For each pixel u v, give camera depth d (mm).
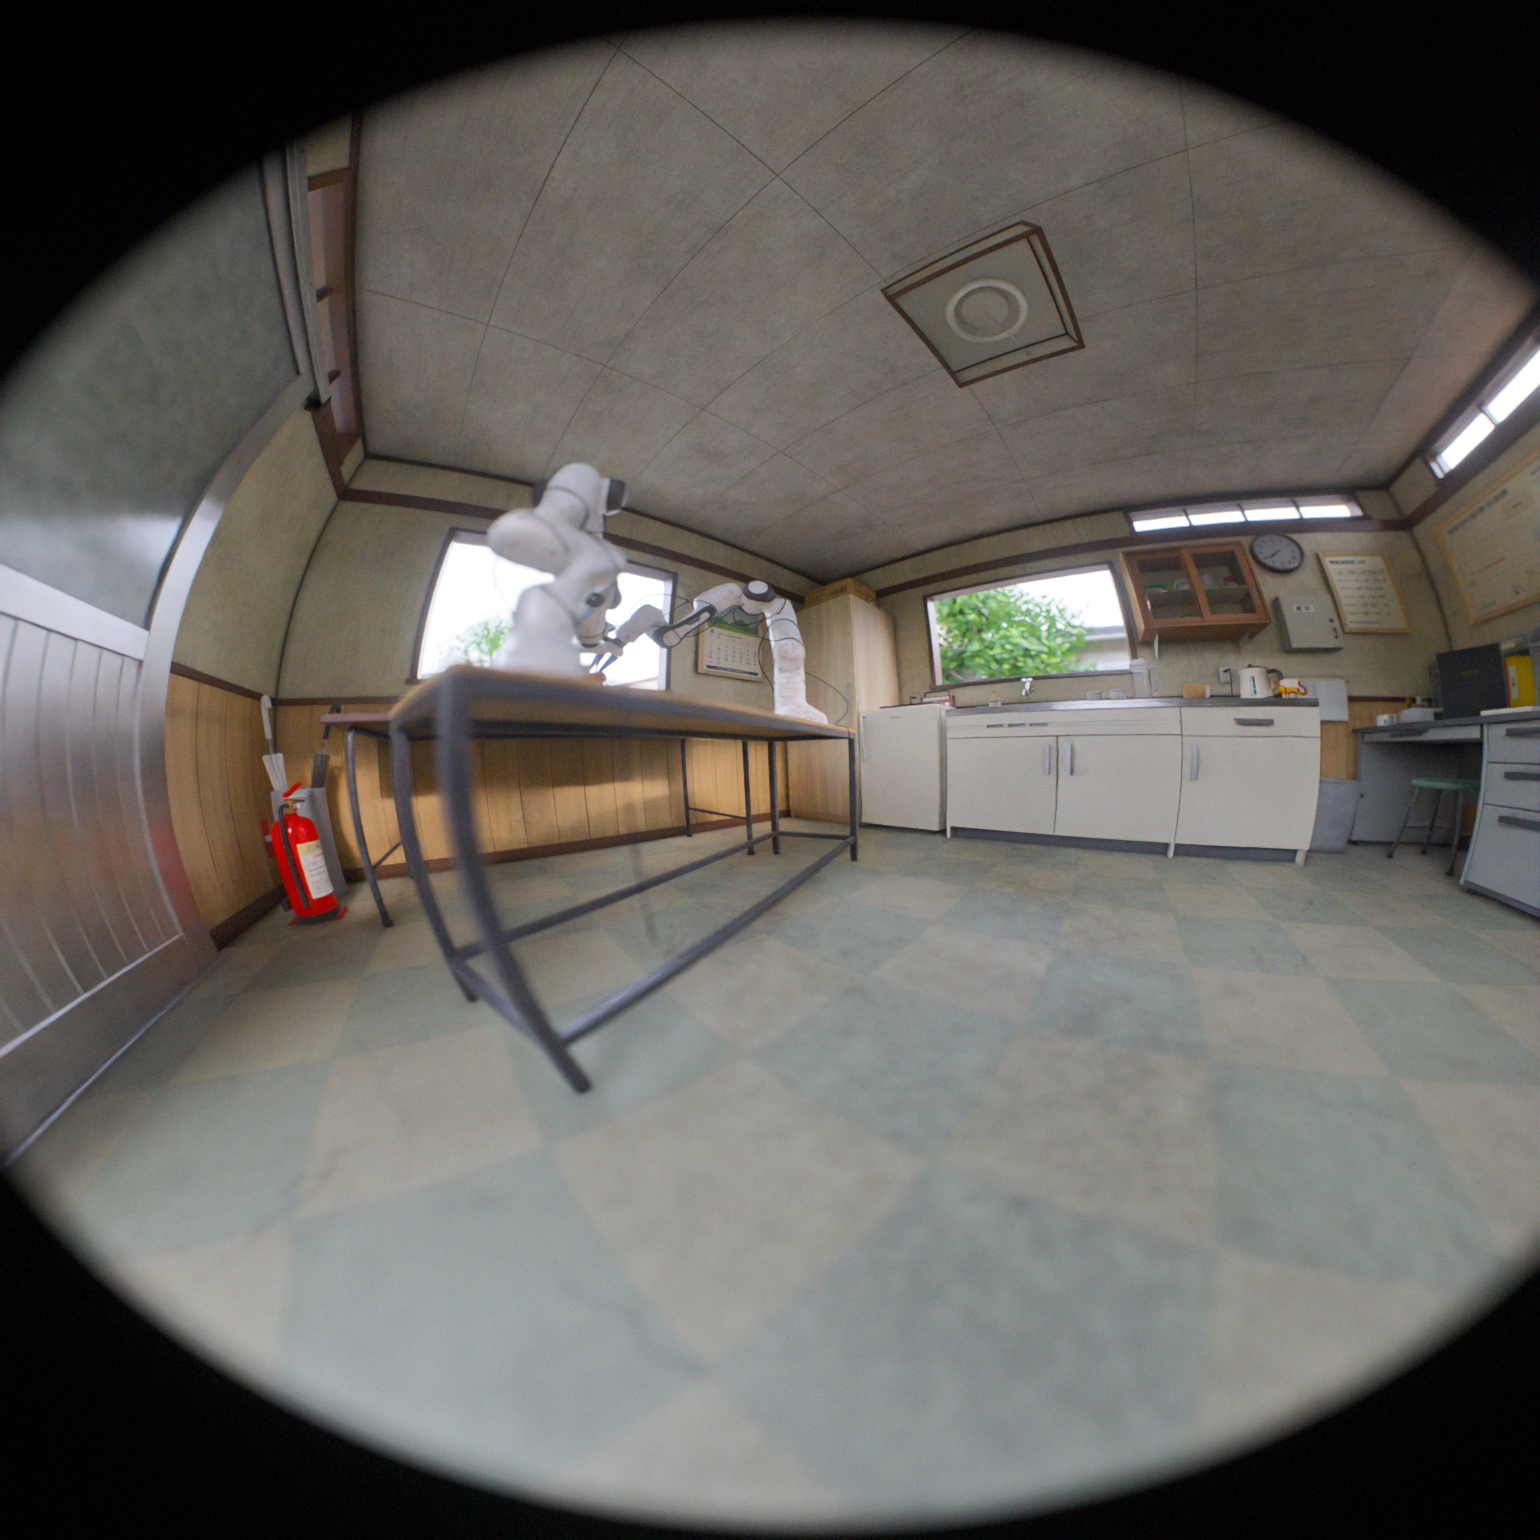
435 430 486
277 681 509
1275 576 801
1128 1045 300
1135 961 509
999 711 1528
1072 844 1403
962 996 518
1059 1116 215
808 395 776
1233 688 1122
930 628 2239
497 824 1252
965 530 1832
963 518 1694
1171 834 1064
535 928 562
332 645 655
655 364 524
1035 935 705
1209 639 1148
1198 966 423
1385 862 437
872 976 614
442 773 228
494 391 427
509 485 980
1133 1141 142
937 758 1772
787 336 458
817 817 2424
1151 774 1116
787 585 2471
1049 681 1801
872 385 709
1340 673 690
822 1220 121
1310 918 401
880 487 1452
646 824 1802
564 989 505
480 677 248
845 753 2177
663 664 1848
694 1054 385
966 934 757
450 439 570
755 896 1066
